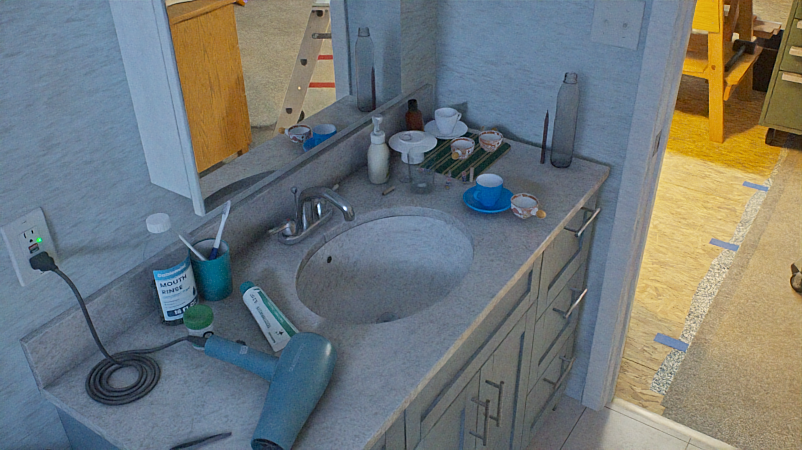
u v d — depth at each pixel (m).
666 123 1.782
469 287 1.439
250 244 1.569
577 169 1.815
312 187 1.545
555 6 1.757
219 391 1.221
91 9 1.117
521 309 1.628
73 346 1.257
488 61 1.933
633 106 1.765
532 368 1.852
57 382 1.243
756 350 2.505
